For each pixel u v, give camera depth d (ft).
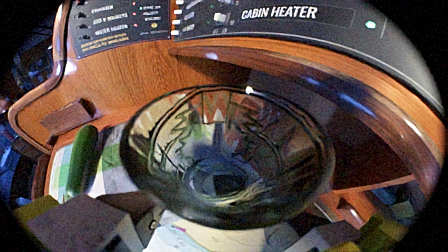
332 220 0.328
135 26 0.437
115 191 0.434
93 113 0.809
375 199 0.340
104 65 0.579
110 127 0.787
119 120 0.864
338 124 0.797
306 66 0.164
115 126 0.782
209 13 0.270
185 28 0.452
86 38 0.304
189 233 0.346
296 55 0.187
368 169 0.333
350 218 0.285
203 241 0.320
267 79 1.250
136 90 0.929
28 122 0.334
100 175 0.481
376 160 0.316
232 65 1.197
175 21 0.456
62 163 0.469
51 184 0.333
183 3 0.323
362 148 0.580
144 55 0.700
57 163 0.455
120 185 0.464
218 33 0.310
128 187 0.465
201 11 0.288
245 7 0.166
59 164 0.455
